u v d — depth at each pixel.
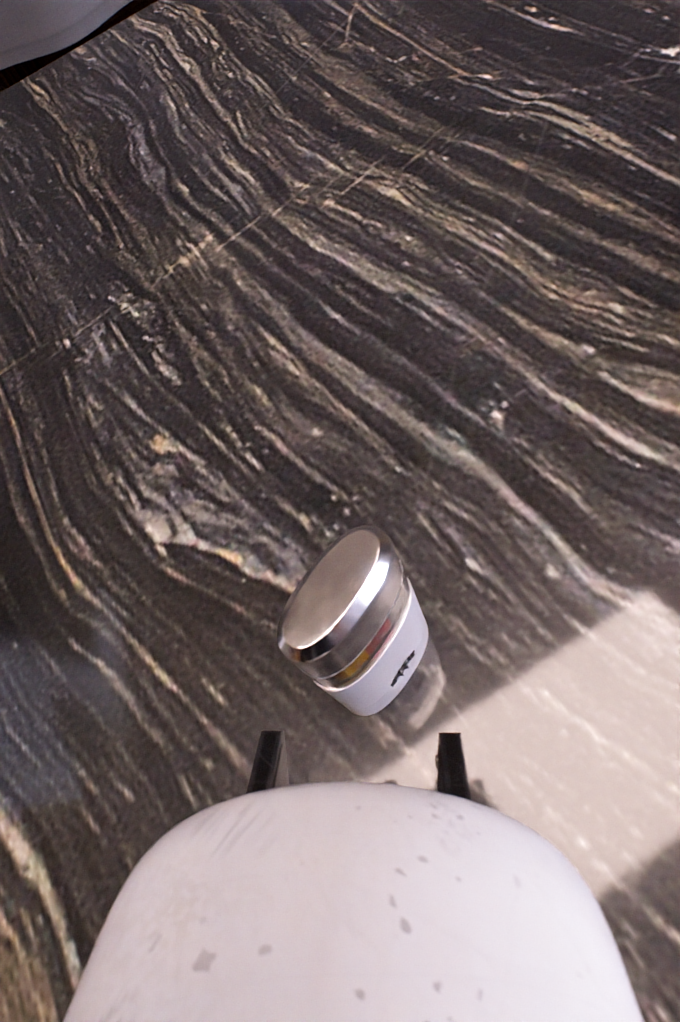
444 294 0.257
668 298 0.233
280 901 0.074
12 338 0.307
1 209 0.358
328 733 0.193
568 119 0.286
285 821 0.085
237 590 0.220
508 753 0.179
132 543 0.239
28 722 0.216
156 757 0.201
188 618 0.220
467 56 0.323
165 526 0.239
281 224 0.298
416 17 0.348
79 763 0.206
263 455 0.243
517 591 0.199
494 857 0.082
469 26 0.333
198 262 0.300
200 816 0.094
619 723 0.176
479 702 0.187
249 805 0.091
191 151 0.341
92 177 0.351
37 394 0.286
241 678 0.206
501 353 0.239
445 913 0.073
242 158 0.328
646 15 0.305
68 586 0.237
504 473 0.217
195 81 0.371
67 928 0.185
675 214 0.249
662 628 0.184
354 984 0.065
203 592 0.223
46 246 0.333
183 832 0.091
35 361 0.296
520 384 0.231
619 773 0.171
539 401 0.226
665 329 0.227
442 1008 0.063
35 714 0.217
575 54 0.304
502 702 0.185
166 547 0.235
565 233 0.257
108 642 0.223
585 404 0.221
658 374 0.220
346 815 0.085
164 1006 0.066
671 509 0.199
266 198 0.309
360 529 0.140
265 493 0.235
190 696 0.208
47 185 0.358
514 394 0.230
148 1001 0.068
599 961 0.076
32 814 0.202
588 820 0.168
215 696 0.206
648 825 0.164
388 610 0.148
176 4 0.417
